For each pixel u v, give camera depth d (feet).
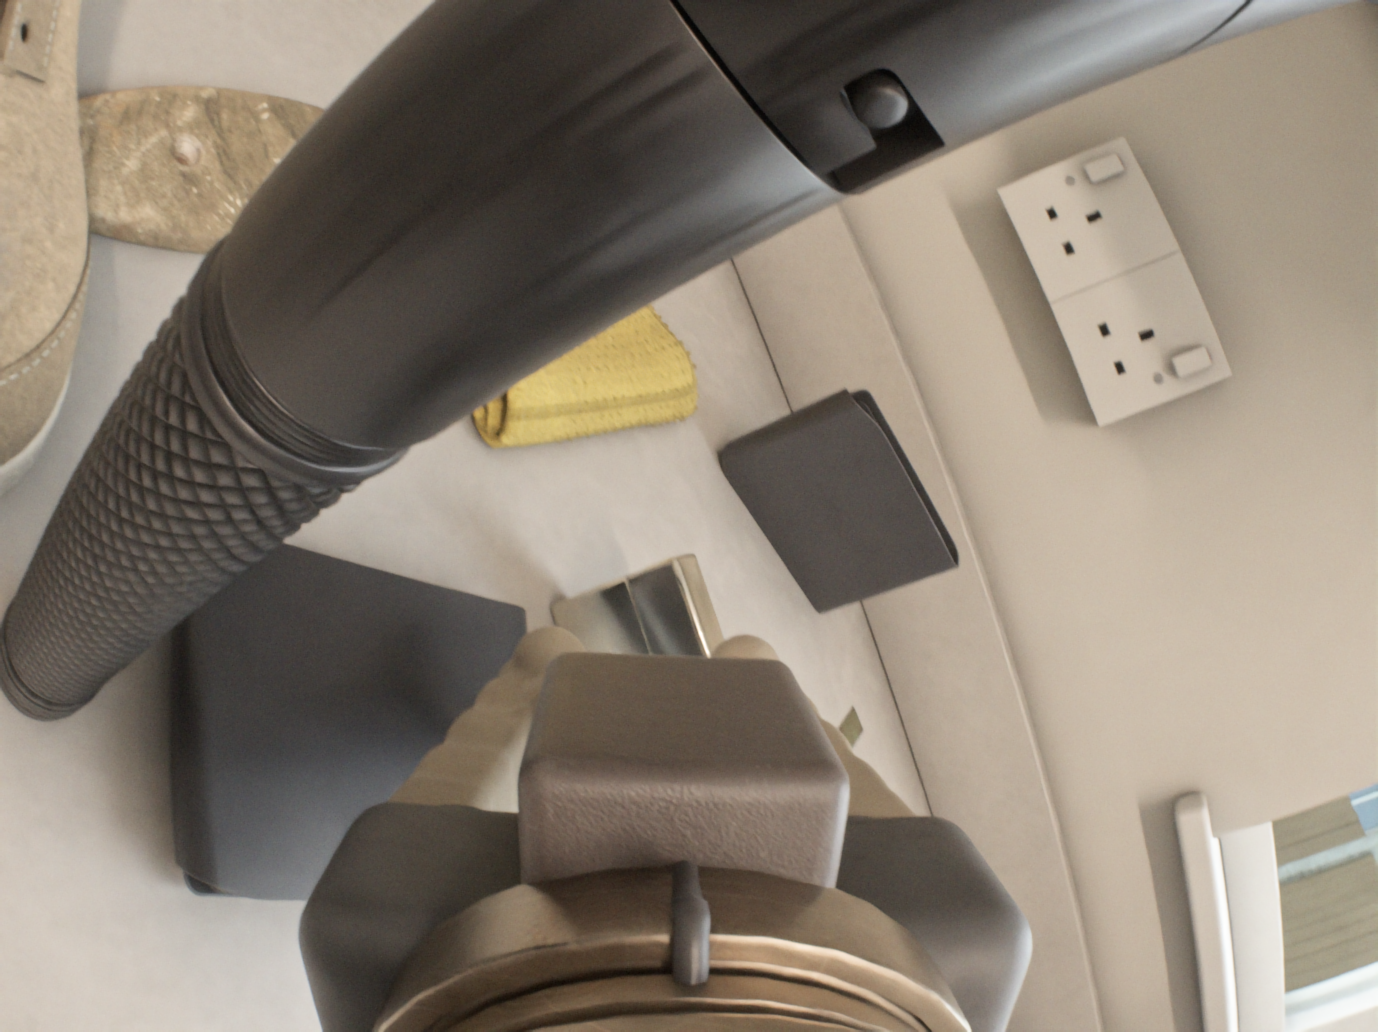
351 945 0.243
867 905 0.254
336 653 0.605
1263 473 1.307
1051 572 1.549
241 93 0.691
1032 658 1.589
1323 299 1.187
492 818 0.328
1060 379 1.488
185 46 0.660
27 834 0.385
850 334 1.616
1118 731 1.512
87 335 0.530
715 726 0.275
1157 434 1.407
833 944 0.218
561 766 0.240
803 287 1.649
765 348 1.709
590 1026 0.184
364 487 0.761
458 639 0.723
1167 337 1.276
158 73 0.625
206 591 0.263
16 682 0.365
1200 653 1.411
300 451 0.185
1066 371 1.479
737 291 1.690
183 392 0.178
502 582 0.883
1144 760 1.488
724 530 1.319
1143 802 1.495
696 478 1.299
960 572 1.575
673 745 0.257
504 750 0.508
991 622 1.556
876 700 1.606
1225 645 1.382
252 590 0.554
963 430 1.600
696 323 1.478
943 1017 0.225
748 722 0.280
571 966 0.208
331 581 0.622
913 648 1.643
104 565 0.237
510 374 0.173
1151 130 1.302
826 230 1.605
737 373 1.552
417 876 0.277
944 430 1.619
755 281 1.698
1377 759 1.215
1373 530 1.194
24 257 0.358
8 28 0.306
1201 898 1.358
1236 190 1.239
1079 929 1.525
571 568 0.986
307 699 0.568
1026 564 1.573
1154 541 1.437
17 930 0.348
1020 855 1.575
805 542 1.413
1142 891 1.507
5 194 0.339
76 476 0.240
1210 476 1.363
